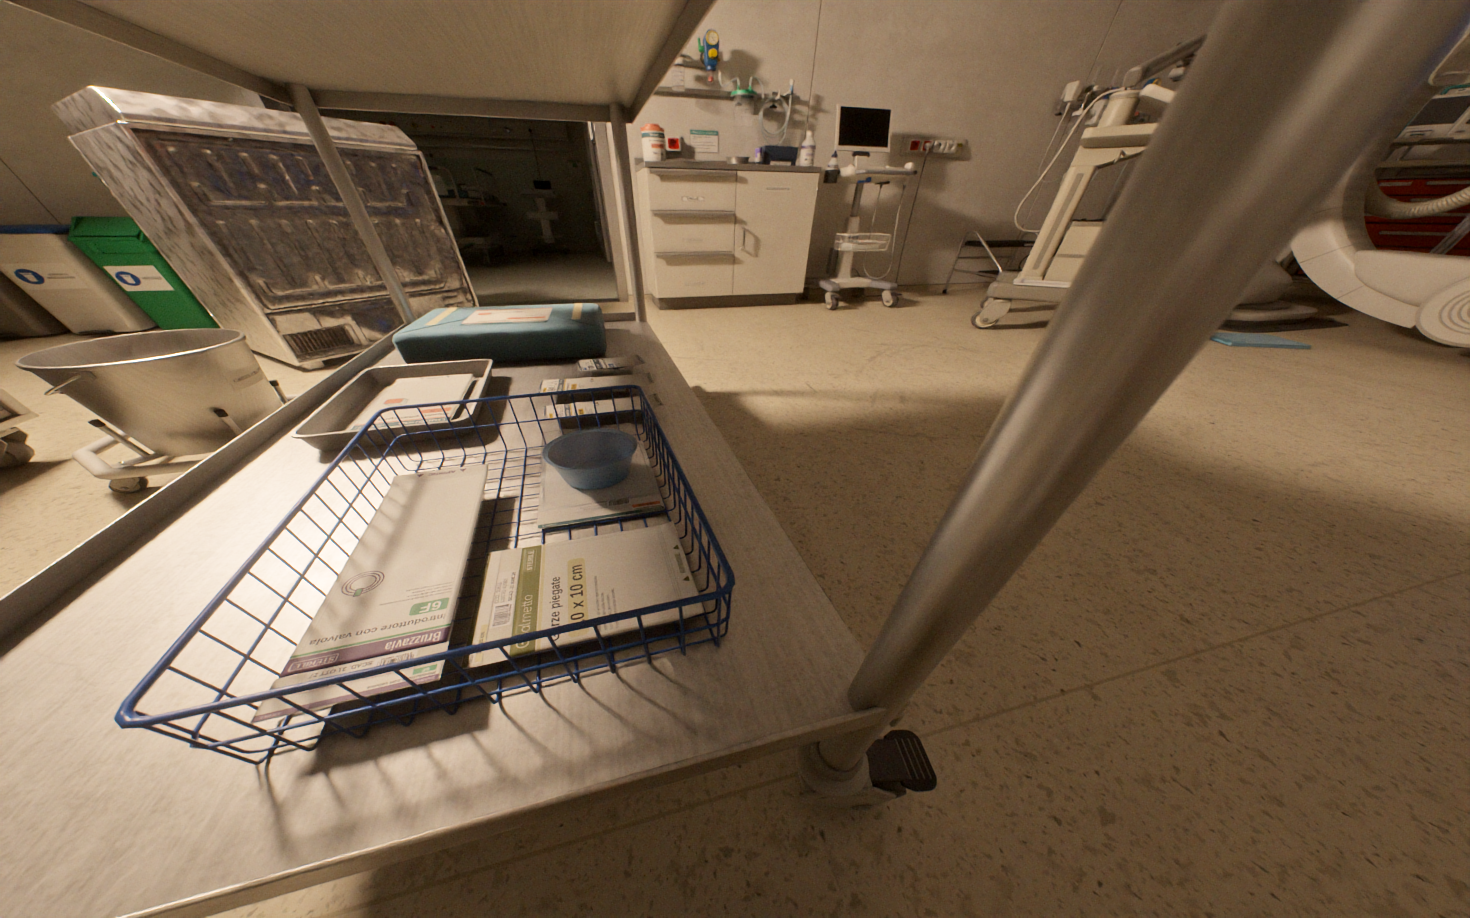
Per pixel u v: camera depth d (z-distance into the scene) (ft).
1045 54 8.201
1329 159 0.248
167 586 1.217
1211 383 5.078
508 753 0.850
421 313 6.019
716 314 8.250
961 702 1.753
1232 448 3.671
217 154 4.056
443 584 1.113
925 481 3.188
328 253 4.982
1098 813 1.432
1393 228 8.647
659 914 1.219
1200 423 4.105
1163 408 4.415
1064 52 8.257
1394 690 1.810
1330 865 1.321
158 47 1.885
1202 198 0.274
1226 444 3.734
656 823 1.400
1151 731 1.660
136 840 0.729
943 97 8.254
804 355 5.948
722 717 0.913
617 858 1.324
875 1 7.105
